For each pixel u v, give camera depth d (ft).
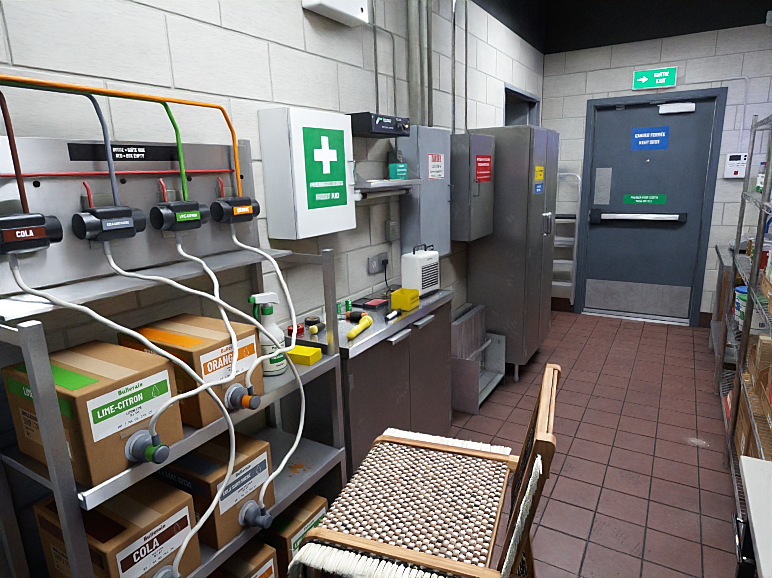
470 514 3.562
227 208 4.808
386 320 6.395
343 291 7.233
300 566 3.373
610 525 6.834
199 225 4.553
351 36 6.811
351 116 6.587
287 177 5.443
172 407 3.514
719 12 13.014
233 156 5.077
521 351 11.137
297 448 5.524
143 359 3.489
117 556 3.255
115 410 3.146
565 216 15.751
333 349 5.201
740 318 9.066
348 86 6.859
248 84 5.316
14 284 3.497
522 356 11.160
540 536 6.673
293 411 6.137
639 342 13.803
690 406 10.084
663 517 6.958
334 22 6.466
